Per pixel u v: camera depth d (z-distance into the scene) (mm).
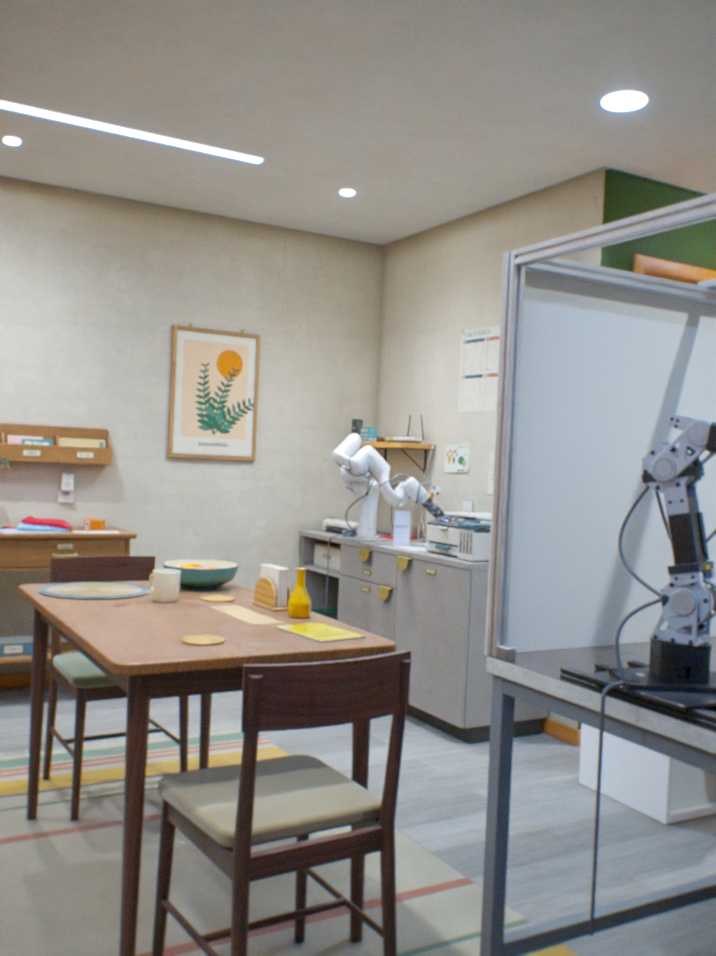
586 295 1962
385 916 1898
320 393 5285
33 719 2886
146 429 4785
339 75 3056
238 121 3516
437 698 4007
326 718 1753
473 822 3050
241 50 2900
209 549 4987
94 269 4618
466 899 2497
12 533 4092
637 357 2043
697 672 1533
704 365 2151
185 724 3100
